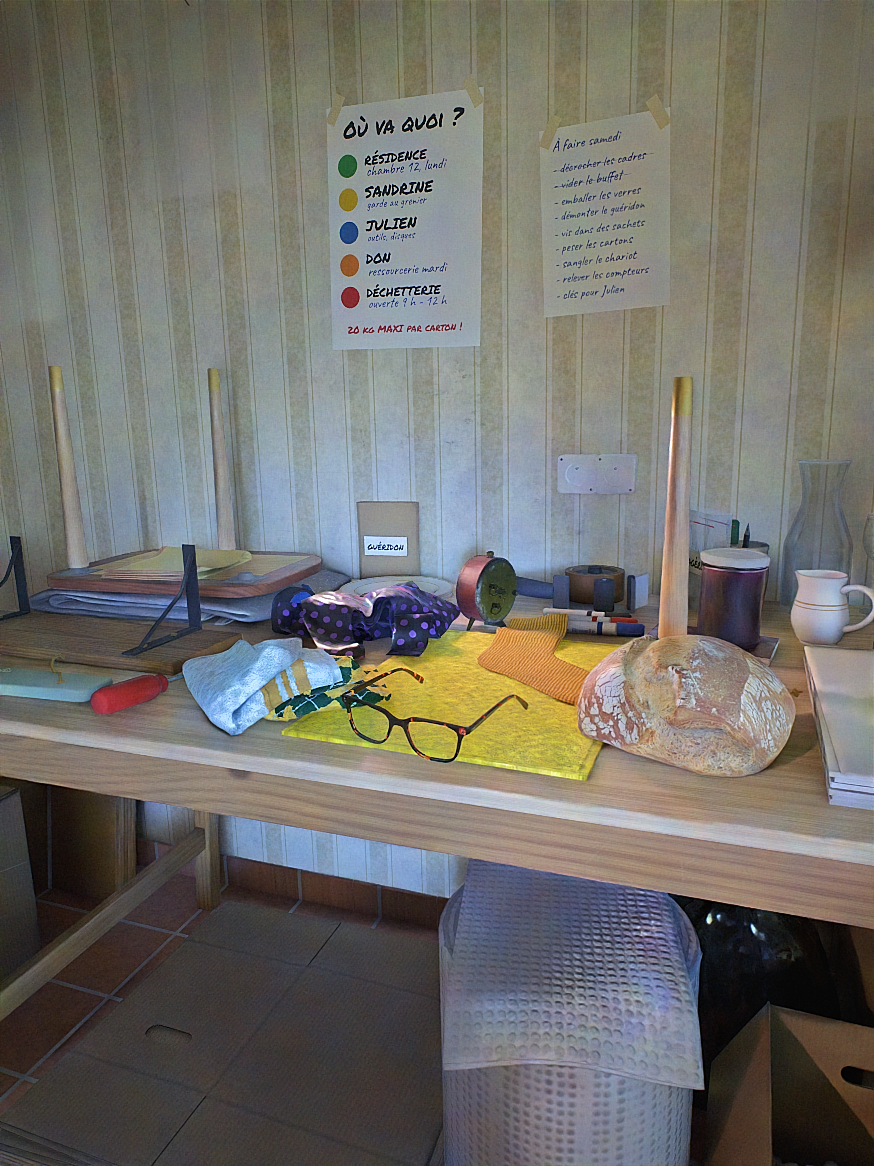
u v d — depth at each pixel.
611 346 1.340
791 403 1.264
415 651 1.049
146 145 1.562
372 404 1.510
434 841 0.736
